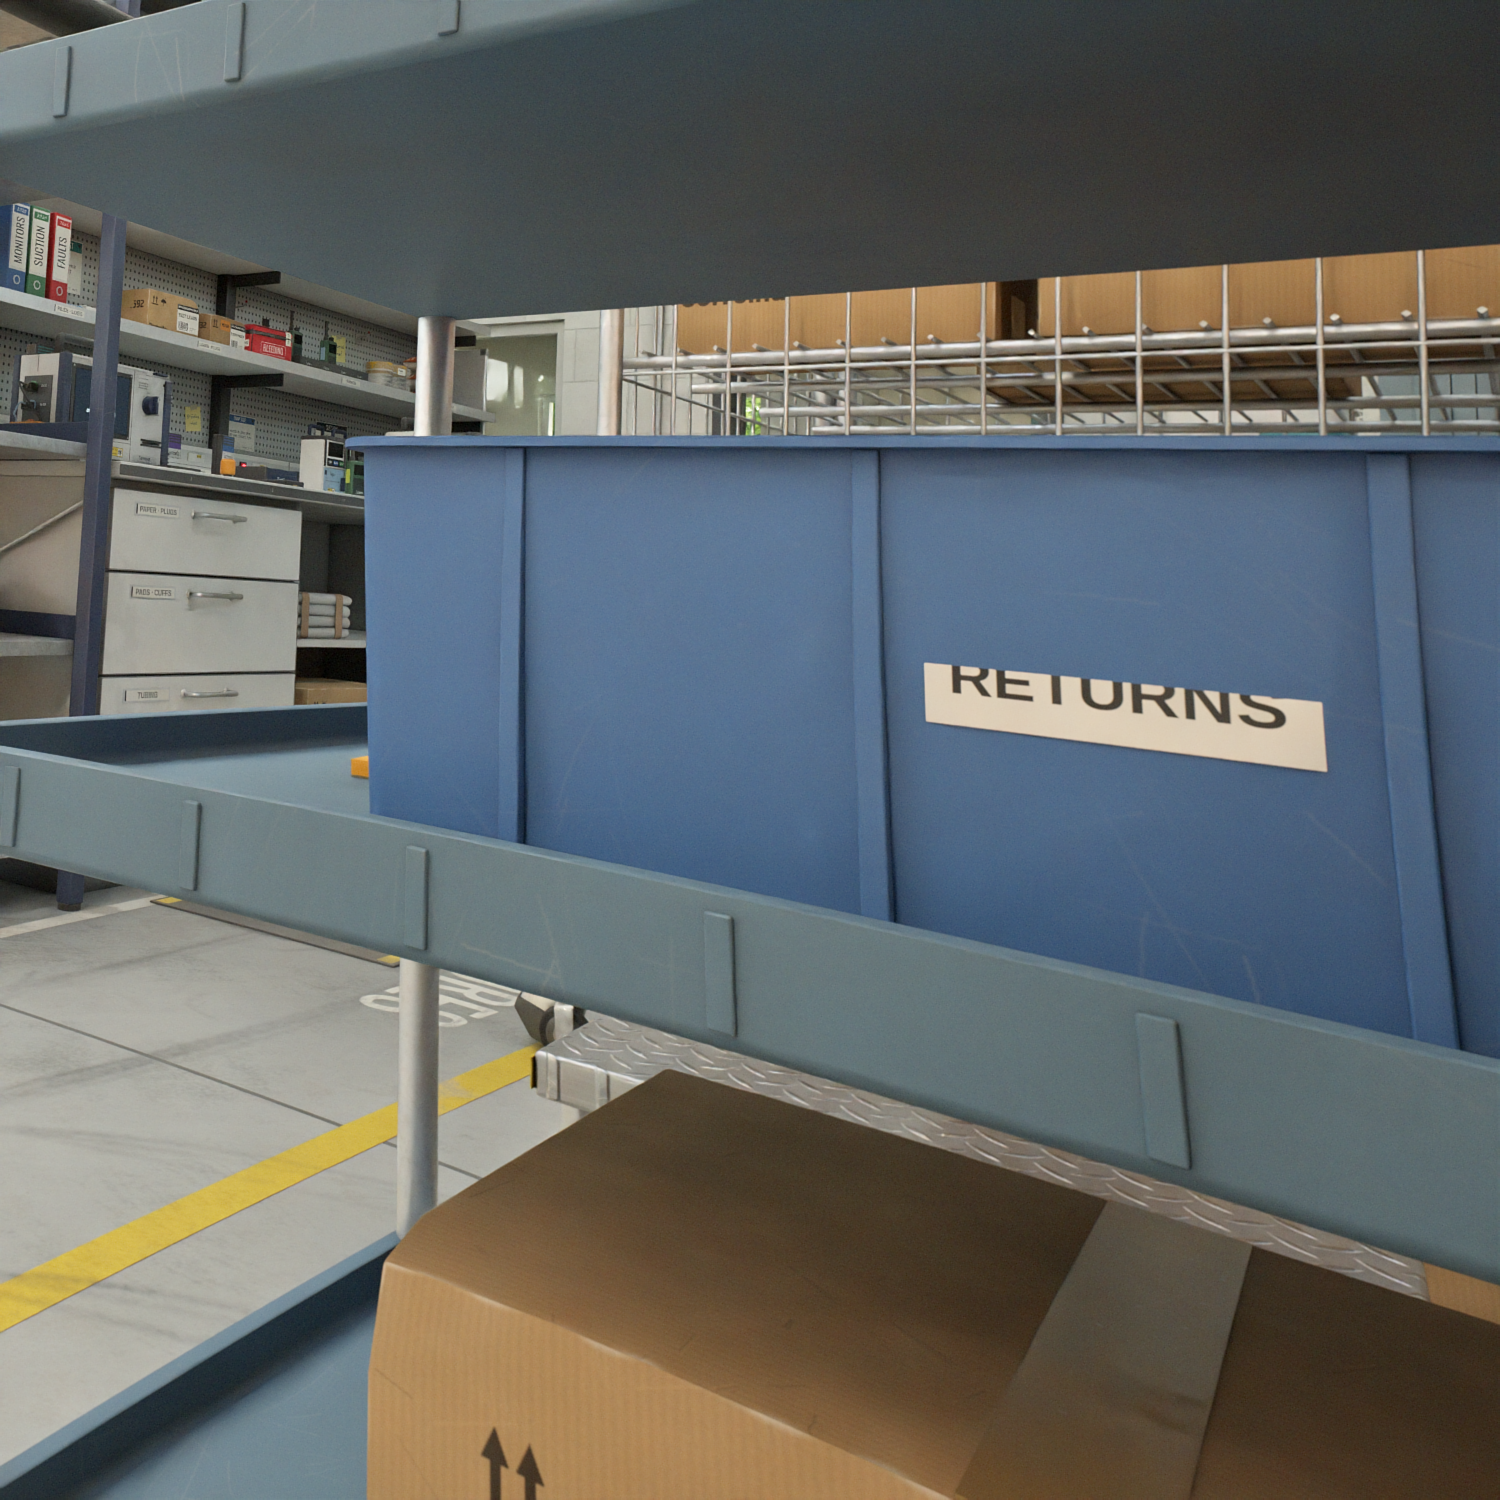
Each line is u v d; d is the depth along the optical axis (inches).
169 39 25.75
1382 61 21.63
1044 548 19.11
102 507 121.13
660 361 59.19
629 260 35.15
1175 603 18.35
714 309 59.77
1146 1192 37.83
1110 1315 24.81
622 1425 21.64
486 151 27.07
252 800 22.60
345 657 192.43
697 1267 24.56
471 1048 90.87
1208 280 50.08
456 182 29.21
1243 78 22.34
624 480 22.16
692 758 21.26
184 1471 32.28
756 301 58.77
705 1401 21.06
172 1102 78.06
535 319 253.70
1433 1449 22.36
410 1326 23.63
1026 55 21.63
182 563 131.17
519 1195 26.55
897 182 27.93
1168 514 18.46
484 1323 22.94
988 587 19.40
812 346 57.27
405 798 23.77
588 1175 27.73
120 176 30.20
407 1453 23.40
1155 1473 20.58
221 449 150.89
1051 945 18.77
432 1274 23.66
